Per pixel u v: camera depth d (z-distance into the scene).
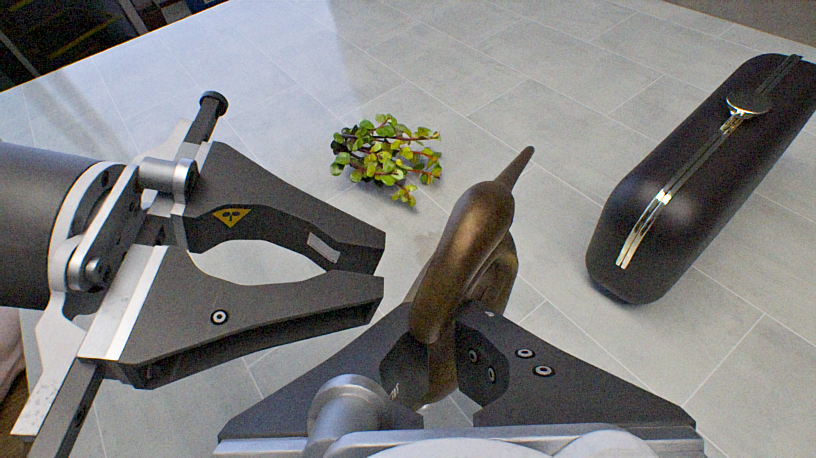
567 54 0.496
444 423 0.262
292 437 0.084
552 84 0.463
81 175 0.137
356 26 0.601
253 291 0.145
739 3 0.697
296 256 0.357
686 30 0.497
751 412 0.246
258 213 0.172
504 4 0.590
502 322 0.134
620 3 0.554
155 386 0.140
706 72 0.445
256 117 0.491
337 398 0.077
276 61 0.567
